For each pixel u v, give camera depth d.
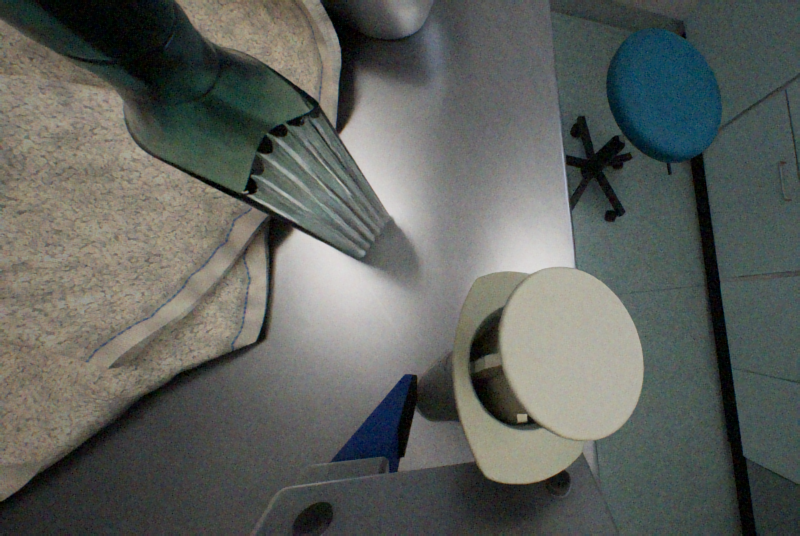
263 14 0.157
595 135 1.271
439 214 0.194
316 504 0.053
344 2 0.157
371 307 0.176
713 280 1.367
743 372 1.203
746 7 1.086
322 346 0.166
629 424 1.195
